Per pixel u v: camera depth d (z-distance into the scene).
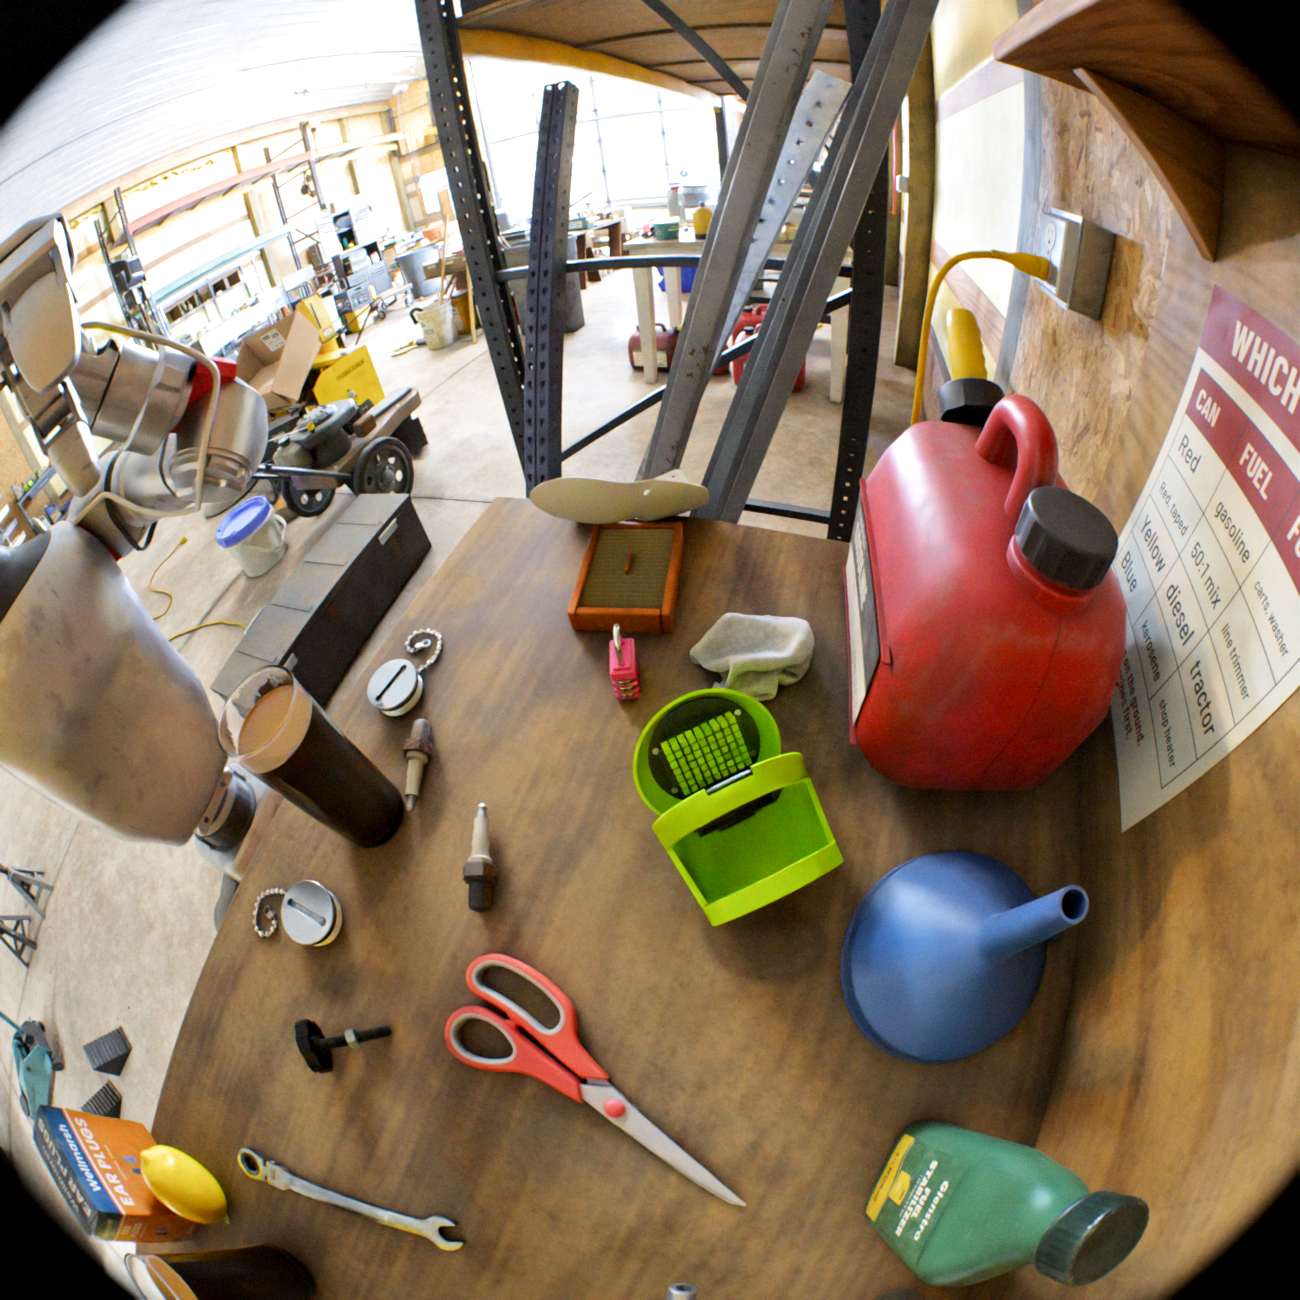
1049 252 0.323
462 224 1.089
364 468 1.867
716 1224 0.162
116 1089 0.574
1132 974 0.160
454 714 0.394
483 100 5.467
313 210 5.712
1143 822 0.204
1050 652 0.202
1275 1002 0.055
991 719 0.230
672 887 0.301
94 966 0.858
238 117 2.961
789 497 1.922
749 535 0.488
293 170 4.699
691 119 5.388
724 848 0.305
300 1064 0.222
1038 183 0.394
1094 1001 0.182
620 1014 0.254
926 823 0.304
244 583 2.016
